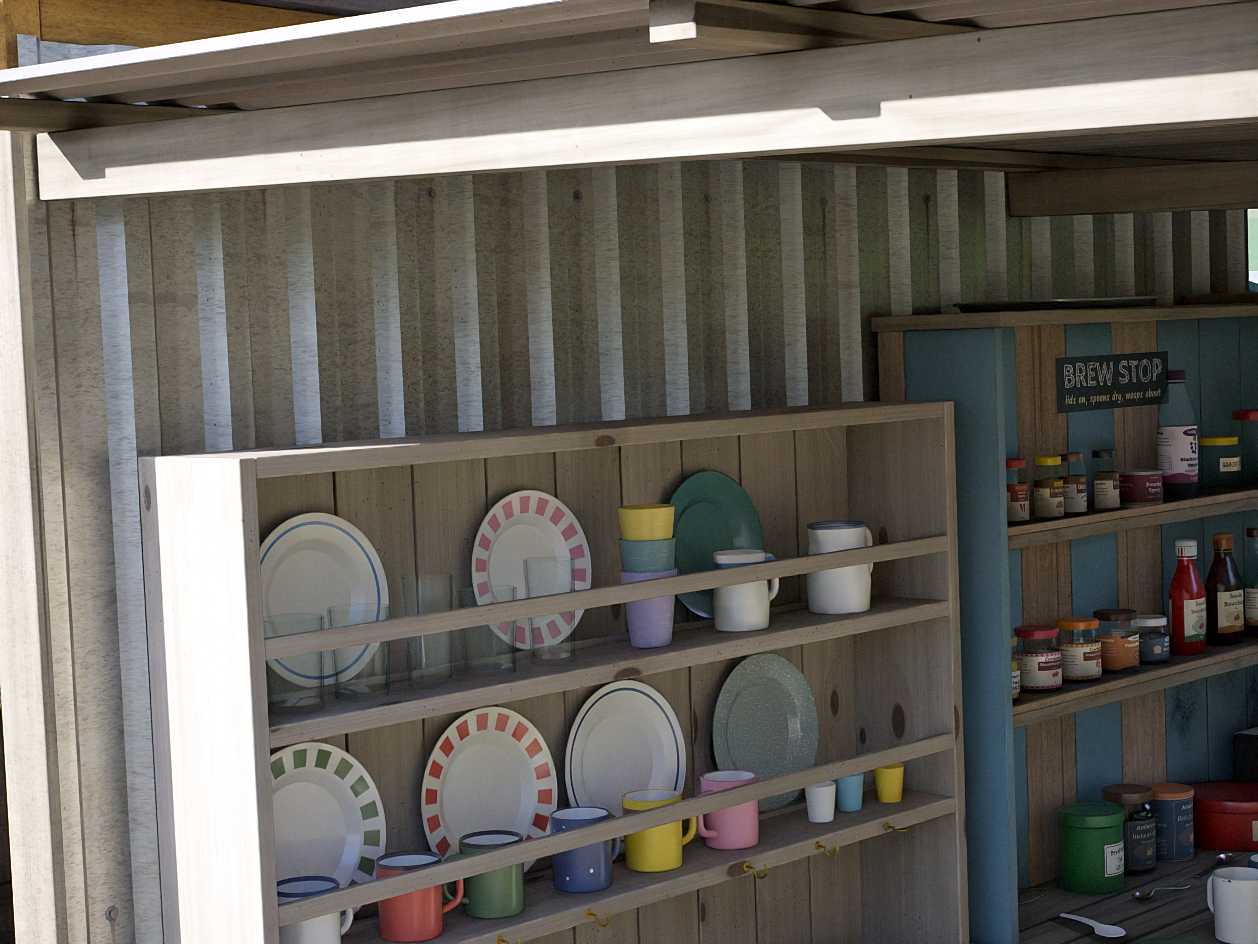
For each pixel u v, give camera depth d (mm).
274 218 2548
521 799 2741
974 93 1456
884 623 2986
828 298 3256
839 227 3265
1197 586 3665
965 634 3193
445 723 2666
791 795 3074
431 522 2645
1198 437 3870
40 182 2296
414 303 2666
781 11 1538
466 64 2011
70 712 2343
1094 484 3473
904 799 3105
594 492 2837
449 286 2737
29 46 2294
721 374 3094
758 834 2864
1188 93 1345
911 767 3160
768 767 3066
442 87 2172
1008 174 3519
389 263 2647
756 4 1519
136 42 2421
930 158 3271
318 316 2565
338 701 2420
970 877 3219
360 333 2640
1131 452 3718
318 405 2569
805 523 3135
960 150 3323
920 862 3161
